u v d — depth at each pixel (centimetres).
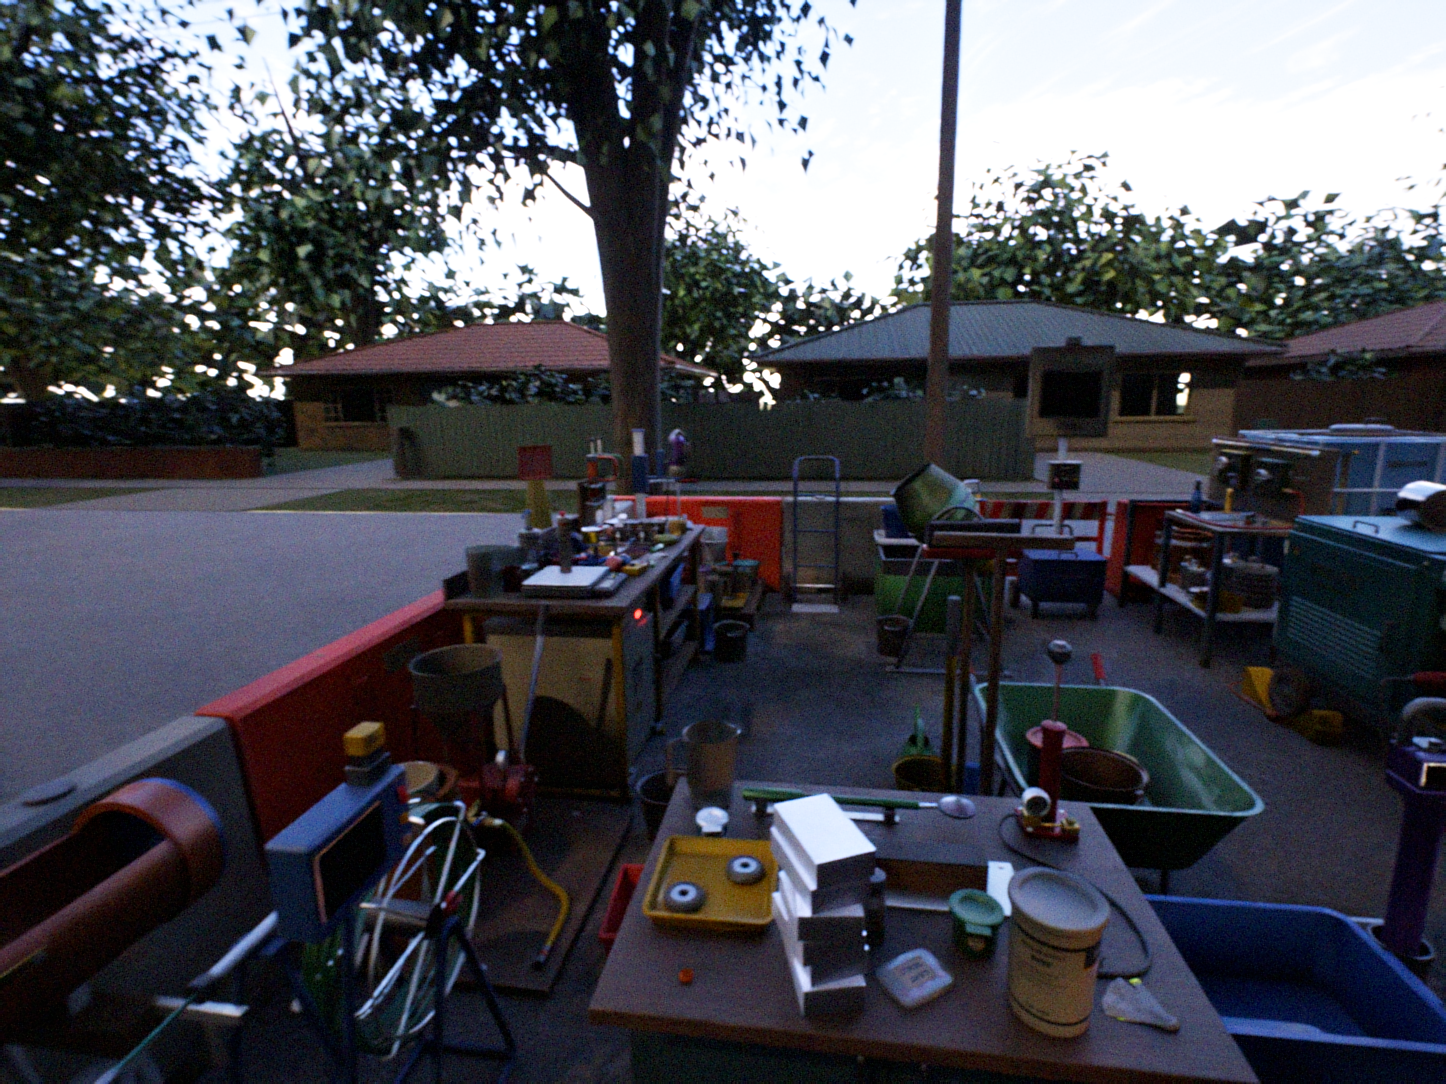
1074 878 101.8
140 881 122.5
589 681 292.1
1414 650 289.6
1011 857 134.1
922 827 143.7
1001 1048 95.1
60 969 109.4
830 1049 97.8
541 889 238.6
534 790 265.7
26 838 149.1
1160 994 103.2
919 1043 96.0
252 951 111.7
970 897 114.9
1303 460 421.1
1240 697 385.4
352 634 267.8
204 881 134.4
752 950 112.5
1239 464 475.7
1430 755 128.4
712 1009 101.8
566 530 294.7
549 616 282.6
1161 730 236.9
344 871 108.0
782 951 112.2
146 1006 117.6
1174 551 488.7
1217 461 498.3
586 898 234.0
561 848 260.2
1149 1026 98.0
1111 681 409.7
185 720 197.1
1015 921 98.4
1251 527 411.3
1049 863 131.2
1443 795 127.4
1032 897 99.3
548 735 299.8
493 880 243.4
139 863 123.4
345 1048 118.2
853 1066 114.1
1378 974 128.9
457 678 239.9
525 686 297.0
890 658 448.4
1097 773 220.3
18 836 147.9
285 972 114.1
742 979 106.9
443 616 308.4
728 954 111.7
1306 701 348.5
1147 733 243.8
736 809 150.9
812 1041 98.0
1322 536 344.8
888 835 141.3
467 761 257.2
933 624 494.8
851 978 101.8
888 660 445.1
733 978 107.1
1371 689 309.1
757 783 160.9
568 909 226.6
